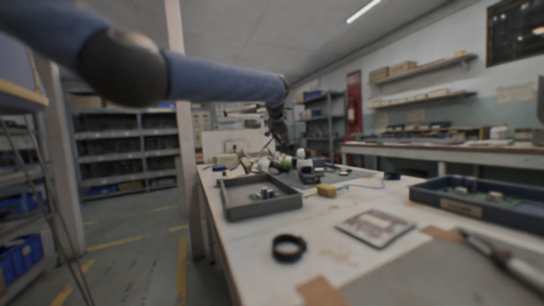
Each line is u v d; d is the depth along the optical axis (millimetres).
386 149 2118
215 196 680
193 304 1166
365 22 2376
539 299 215
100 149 3938
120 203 3248
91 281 1425
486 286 237
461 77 2045
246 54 3072
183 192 2501
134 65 270
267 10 2013
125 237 2058
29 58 590
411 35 2442
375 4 2038
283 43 2782
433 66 2164
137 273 1478
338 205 524
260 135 1704
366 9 2058
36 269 1422
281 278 276
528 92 1657
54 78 1631
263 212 491
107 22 278
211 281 1342
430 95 2179
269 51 3020
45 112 1606
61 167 1662
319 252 328
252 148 1678
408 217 429
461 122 2080
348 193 615
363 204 519
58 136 1645
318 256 318
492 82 1844
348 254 318
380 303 224
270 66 3698
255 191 693
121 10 1859
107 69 259
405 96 2578
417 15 2301
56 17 255
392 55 2683
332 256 316
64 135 1684
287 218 466
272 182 774
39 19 253
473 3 1910
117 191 3745
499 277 249
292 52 3119
